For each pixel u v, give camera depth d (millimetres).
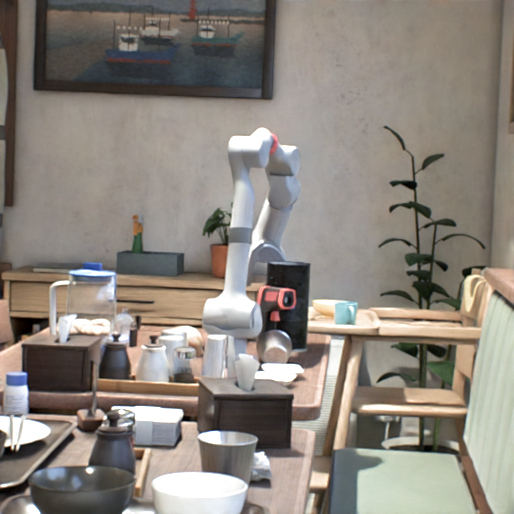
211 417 1920
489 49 4271
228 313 2670
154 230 4403
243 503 1452
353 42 4307
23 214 4437
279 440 1929
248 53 4330
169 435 1919
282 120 4343
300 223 4360
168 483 1491
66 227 4428
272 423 1925
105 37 4367
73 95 4397
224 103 4356
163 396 2324
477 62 4277
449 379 3969
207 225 4180
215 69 4342
